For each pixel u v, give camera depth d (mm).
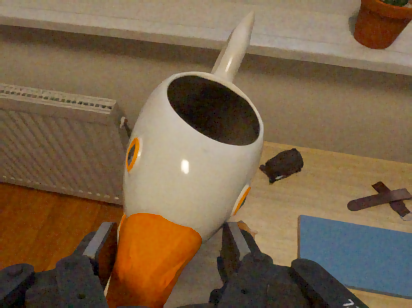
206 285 415
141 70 601
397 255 429
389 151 654
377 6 412
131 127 763
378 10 414
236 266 125
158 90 157
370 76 512
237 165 132
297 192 510
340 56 456
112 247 144
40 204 1156
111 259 142
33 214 1130
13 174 991
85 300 81
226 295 86
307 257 426
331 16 527
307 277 105
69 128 708
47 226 1102
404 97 533
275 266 121
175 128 129
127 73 615
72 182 951
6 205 1150
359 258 426
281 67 533
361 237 446
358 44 474
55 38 574
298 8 538
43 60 629
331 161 552
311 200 501
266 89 580
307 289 102
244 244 132
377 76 509
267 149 567
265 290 90
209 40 477
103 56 589
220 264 290
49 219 1119
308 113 610
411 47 473
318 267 112
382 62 450
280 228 470
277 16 522
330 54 457
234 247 129
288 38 479
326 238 444
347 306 90
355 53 458
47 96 647
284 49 465
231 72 191
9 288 92
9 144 825
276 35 485
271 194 507
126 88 651
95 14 516
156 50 554
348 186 520
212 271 427
